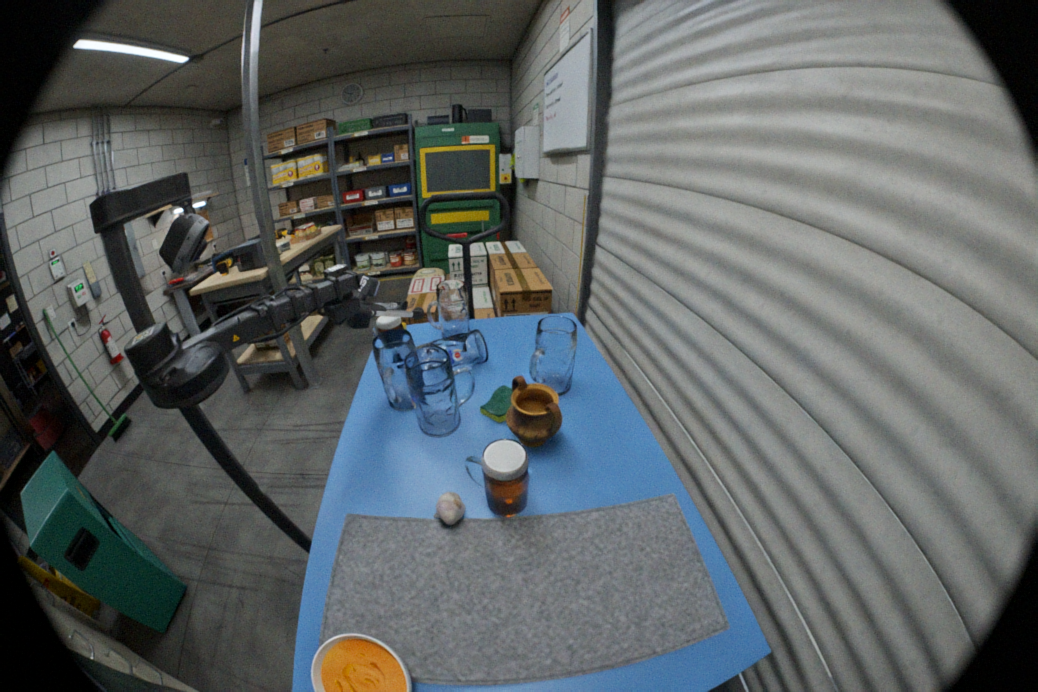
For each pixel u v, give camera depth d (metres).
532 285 1.737
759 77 0.384
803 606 0.331
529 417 0.636
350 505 0.540
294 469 1.340
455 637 0.345
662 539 0.489
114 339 1.285
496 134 3.009
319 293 0.537
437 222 3.446
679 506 0.548
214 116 2.170
